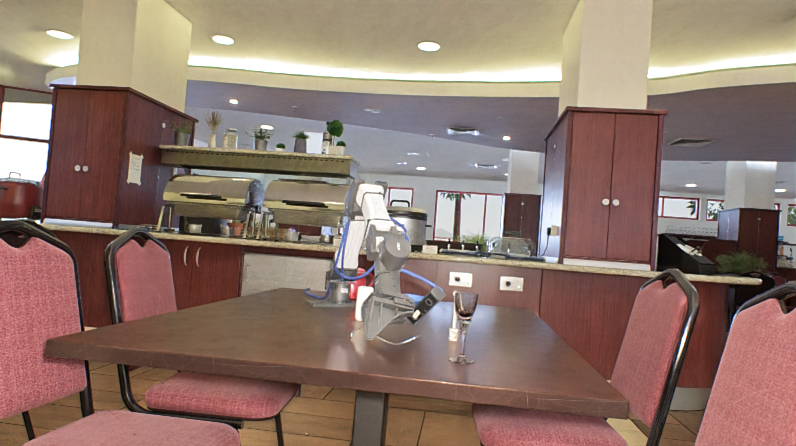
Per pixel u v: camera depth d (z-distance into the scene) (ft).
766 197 29.232
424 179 49.283
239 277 13.082
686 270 11.815
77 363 4.730
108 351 3.050
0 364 3.994
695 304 4.943
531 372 3.195
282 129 32.143
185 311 4.493
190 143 16.429
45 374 4.378
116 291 5.513
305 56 18.715
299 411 9.979
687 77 17.204
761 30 13.972
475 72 19.039
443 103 20.927
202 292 13.109
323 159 14.060
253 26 16.337
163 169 15.083
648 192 11.760
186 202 13.101
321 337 3.797
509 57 17.308
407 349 3.602
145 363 3.021
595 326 12.055
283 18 15.556
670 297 5.255
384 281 4.005
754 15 13.176
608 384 3.039
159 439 4.108
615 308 12.020
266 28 16.418
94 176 13.323
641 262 11.721
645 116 11.830
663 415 4.908
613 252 11.798
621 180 11.837
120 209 13.338
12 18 17.207
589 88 12.370
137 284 5.815
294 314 4.792
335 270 5.386
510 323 5.285
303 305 5.452
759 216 29.178
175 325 3.830
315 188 12.826
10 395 4.037
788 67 15.715
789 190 40.936
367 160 42.040
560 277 12.186
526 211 30.649
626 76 12.283
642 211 11.760
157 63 14.827
